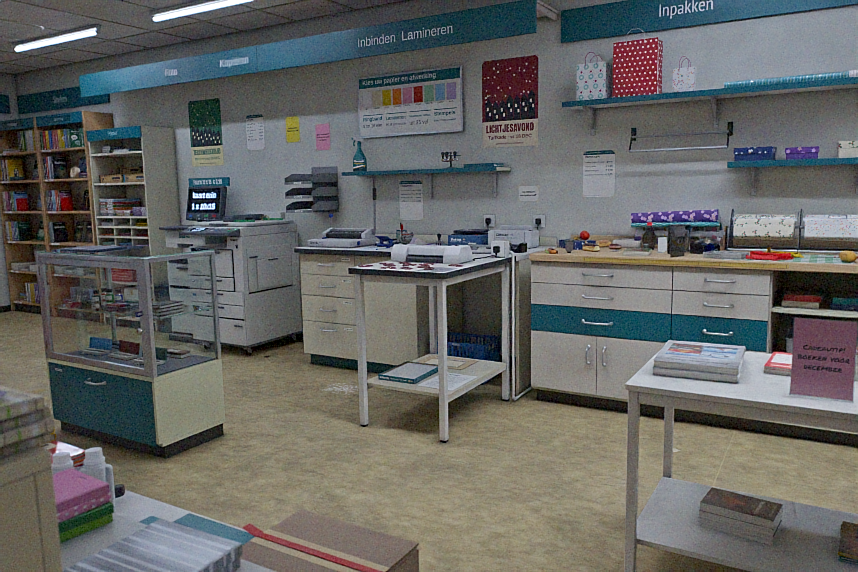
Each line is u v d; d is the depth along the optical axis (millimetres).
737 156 3822
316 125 5553
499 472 3095
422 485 2976
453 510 2740
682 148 4047
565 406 4001
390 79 5119
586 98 4209
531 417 3823
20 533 573
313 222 5705
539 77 4544
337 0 4935
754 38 3870
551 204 4617
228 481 3058
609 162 4379
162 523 909
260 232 5350
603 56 4312
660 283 3614
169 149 6393
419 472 3113
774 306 3447
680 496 2384
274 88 5731
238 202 6121
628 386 2020
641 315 3688
